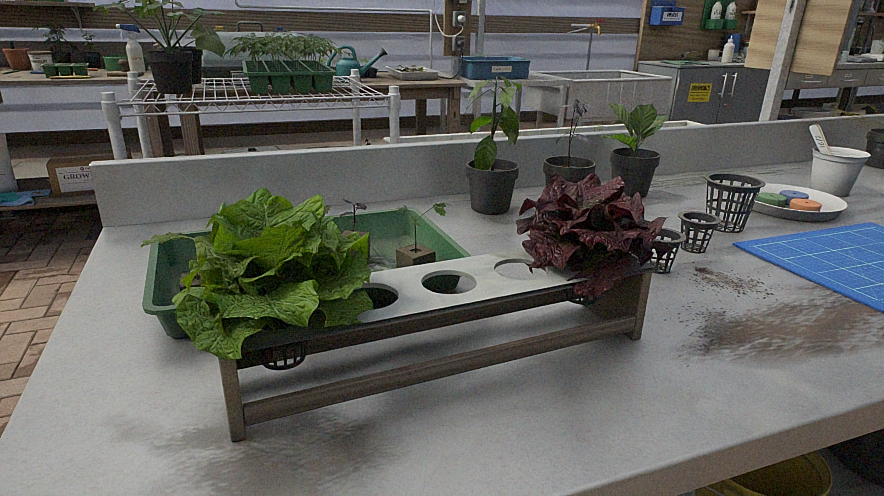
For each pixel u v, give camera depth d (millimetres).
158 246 700
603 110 3664
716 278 747
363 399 502
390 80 3278
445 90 3261
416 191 1044
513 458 439
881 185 1187
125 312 637
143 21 3225
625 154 1113
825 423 497
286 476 418
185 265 744
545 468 430
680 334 615
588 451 448
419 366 499
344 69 3093
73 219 3342
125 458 432
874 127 1422
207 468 424
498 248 831
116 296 671
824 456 1309
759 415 493
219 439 452
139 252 792
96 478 413
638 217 537
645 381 535
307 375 533
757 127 1284
